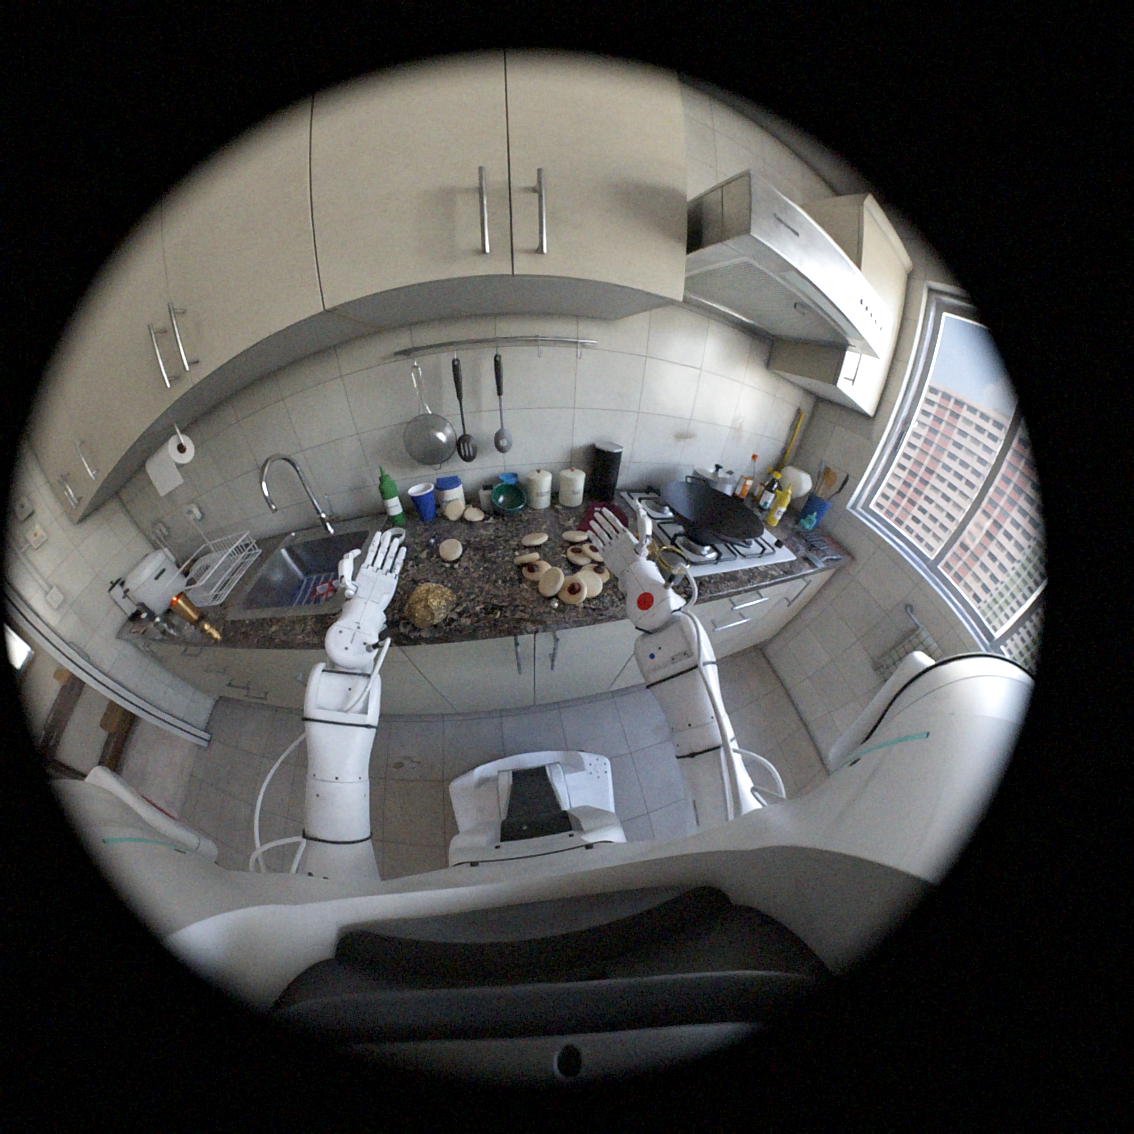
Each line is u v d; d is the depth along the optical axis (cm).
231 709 93.0
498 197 15.3
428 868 58.6
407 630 49.0
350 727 22.6
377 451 72.6
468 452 72.7
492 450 79.9
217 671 56.0
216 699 93.7
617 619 52.7
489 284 29.8
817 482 71.3
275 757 80.9
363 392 58.4
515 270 25.7
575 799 58.4
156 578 41.3
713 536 51.5
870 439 43.7
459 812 55.6
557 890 5.7
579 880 5.9
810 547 67.8
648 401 71.8
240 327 18.3
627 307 39.3
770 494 82.2
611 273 26.2
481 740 103.3
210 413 42.1
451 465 81.4
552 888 5.8
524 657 67.3
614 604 53.0
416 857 61.5
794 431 75.3
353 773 20.0
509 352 58.5
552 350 59.1
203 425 43.2
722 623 77.1
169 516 56.9
